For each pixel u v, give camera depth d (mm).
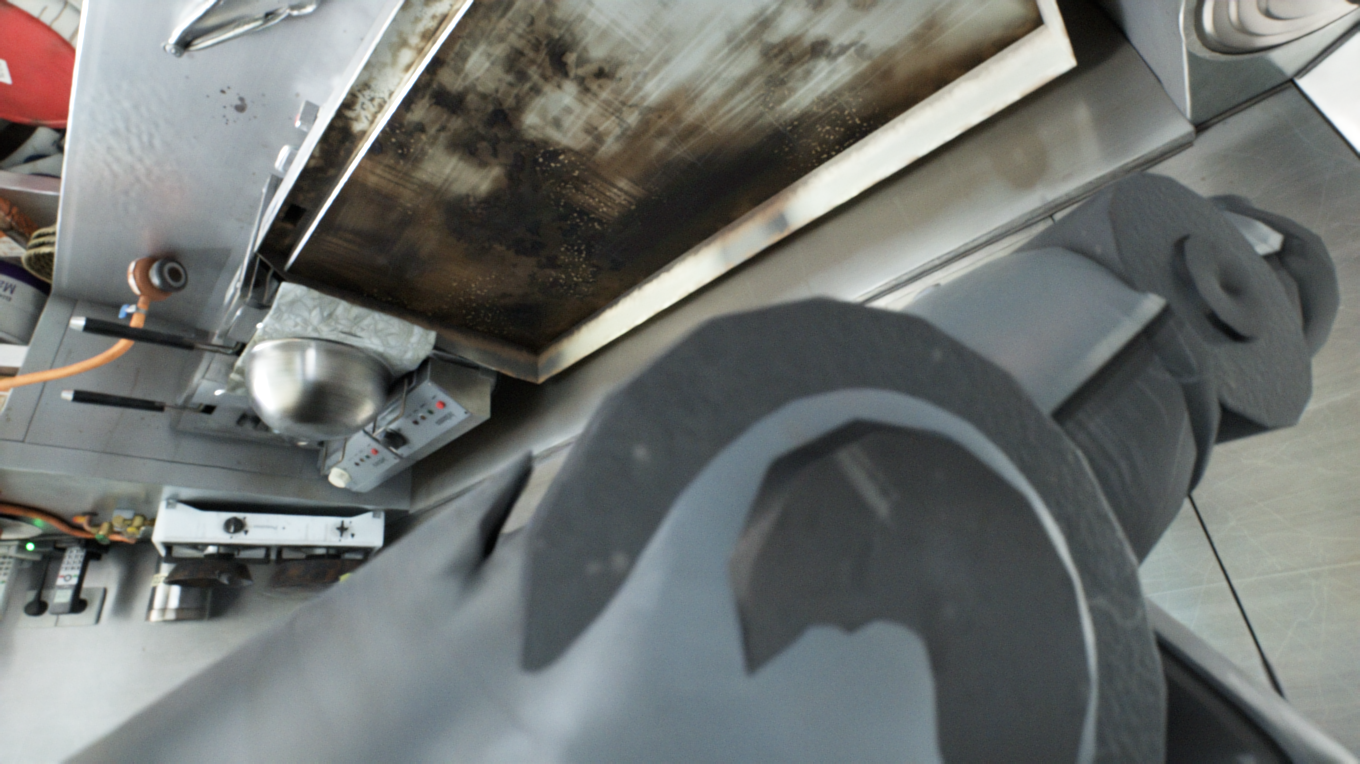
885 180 638
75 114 637
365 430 980
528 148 589
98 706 1127
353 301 763
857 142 635
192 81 627
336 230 655
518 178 625
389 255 709
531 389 1025
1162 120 458
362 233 666
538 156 601
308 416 754
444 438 938
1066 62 494
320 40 611
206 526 1038
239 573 1077
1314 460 361
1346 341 363
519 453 1002
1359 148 378
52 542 1143
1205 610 378
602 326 871
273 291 696
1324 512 351
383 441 939
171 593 1143
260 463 1070
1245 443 389
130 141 683
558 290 828
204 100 651
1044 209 520
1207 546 386
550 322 904
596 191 659
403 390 861
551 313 881
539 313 877
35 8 824
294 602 1295
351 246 684
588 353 882
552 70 510
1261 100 426
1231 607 369
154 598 1135
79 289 919
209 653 1213
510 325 897
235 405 908
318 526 1153
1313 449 362
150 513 1085
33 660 1139
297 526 1130
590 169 627
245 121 687
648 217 712
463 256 732
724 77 540
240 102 662
